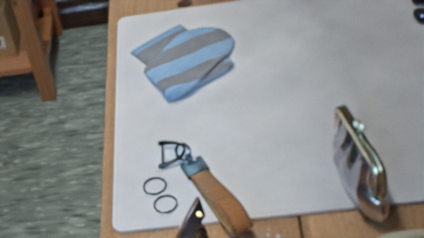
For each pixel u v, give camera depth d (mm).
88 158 2295
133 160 1004
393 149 937
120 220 946
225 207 895
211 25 1142
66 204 2199
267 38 1102
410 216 879
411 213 881
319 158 949
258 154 971
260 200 926
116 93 1089
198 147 997
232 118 1018
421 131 946
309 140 970
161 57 1108
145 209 950
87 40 2639
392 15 1084
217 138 1001
